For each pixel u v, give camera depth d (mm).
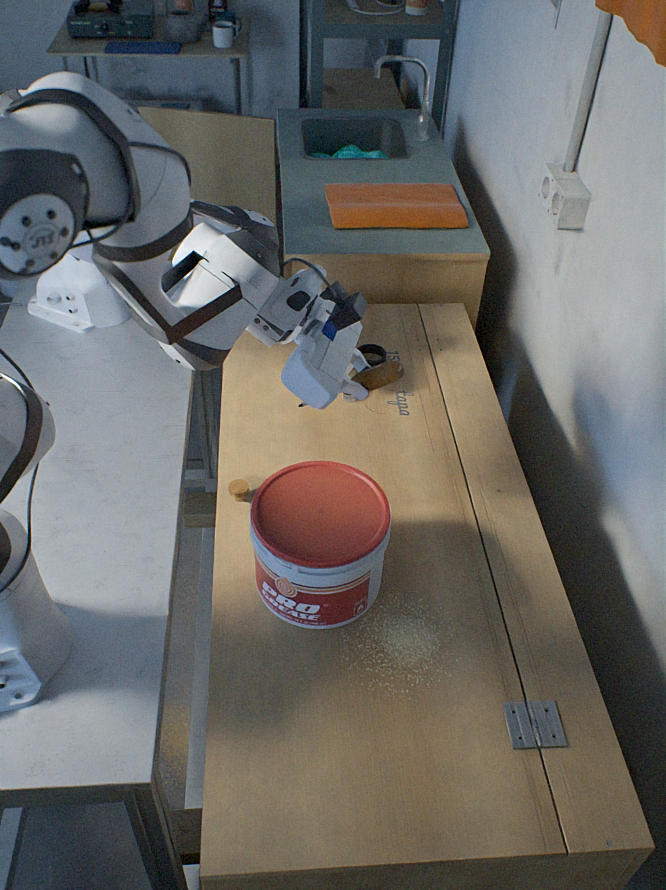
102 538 1210
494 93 1951
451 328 1622
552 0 1509
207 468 2214
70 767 949
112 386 1478
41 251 623
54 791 938
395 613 1105
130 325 1624
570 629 1095
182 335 943
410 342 1581
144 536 1215
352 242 1708
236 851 869
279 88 3879
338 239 1716
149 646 1074
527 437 1763
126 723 992
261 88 3873
